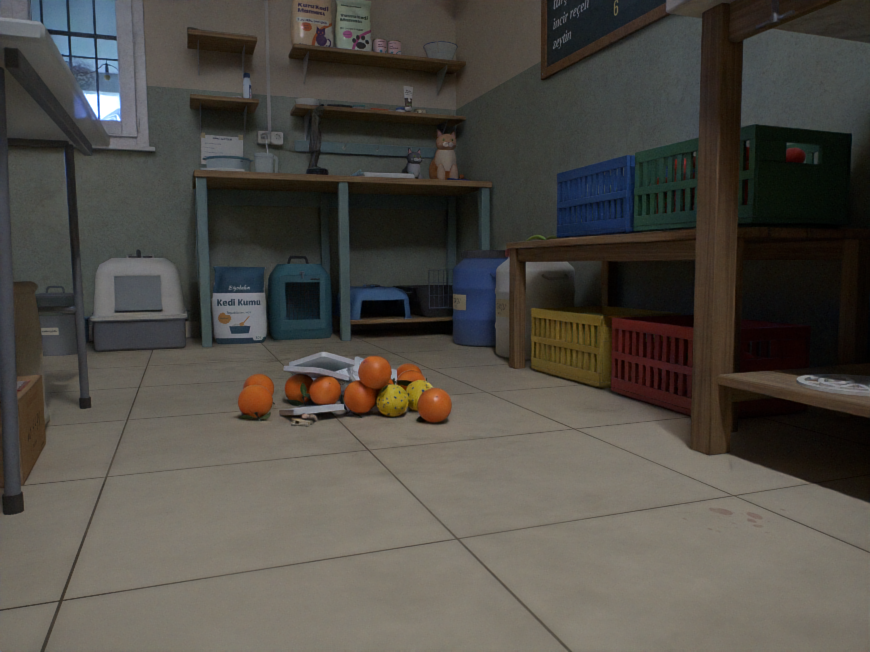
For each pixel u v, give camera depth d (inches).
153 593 30.75
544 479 46.67
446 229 158.75
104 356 111.54
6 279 40.72
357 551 35.13
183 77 137.51
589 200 81.11
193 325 141.83
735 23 48.83
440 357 108.03
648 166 70.53
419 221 157.29
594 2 103.96
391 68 152.13
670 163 67.20
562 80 114.01
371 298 133.53
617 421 63.65
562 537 36.77
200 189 120.58
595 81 105.04
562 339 86.34
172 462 51.21
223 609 29.28
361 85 150.11
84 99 53.23
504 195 136.01
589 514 40.12
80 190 132.75
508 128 133.31
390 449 54.46
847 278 63.74
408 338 136.01
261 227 145.15
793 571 32.57
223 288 126.69
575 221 84.95
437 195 155.11
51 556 34.74
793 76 71.30
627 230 74.36
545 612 28.88
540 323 91.72
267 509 41.24
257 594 30.60
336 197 148.22
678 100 87.79
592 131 106.29
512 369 95.34
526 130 126.44
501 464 50.22
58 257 132.36
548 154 119.22
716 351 51.52
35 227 130.60
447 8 155.52
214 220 141.75
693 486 45.03
